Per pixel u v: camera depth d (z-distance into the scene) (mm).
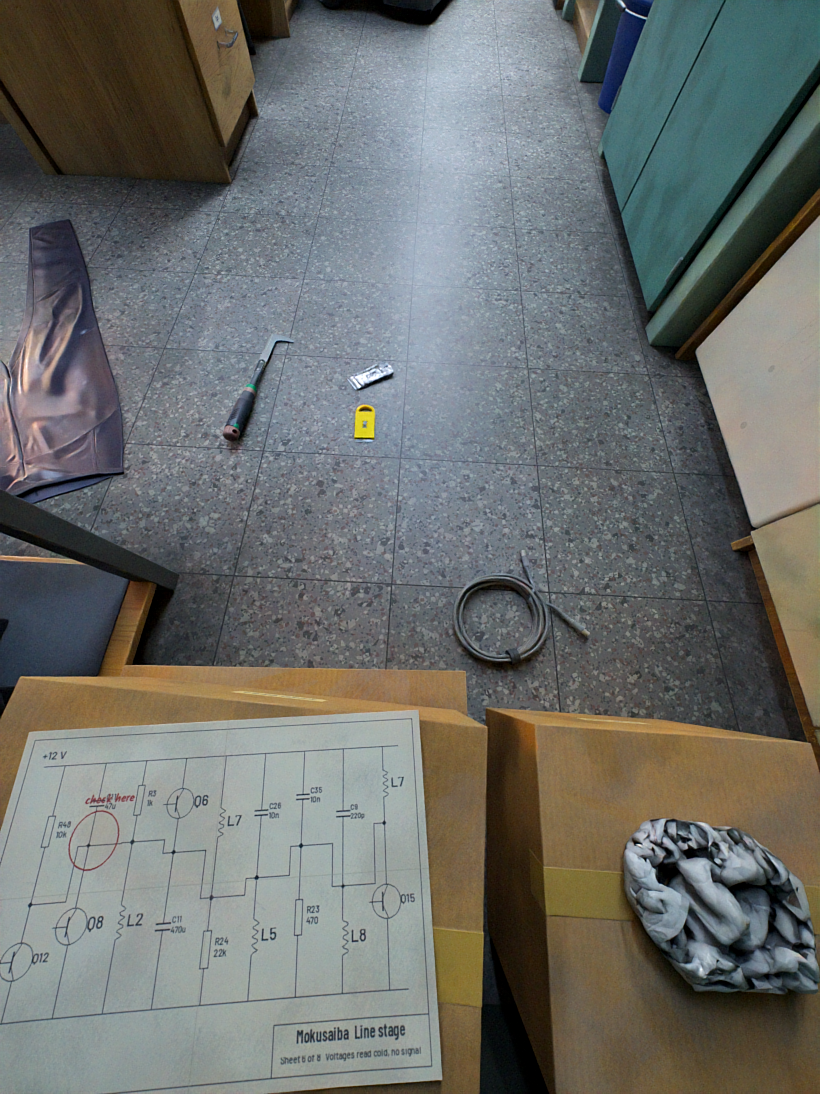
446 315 982
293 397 867
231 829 263
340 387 882
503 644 667
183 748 281
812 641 576
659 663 661
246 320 958
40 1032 223
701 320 884
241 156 1246
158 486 772
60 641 586
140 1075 218
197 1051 222
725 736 410
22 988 230
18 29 915
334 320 965
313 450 814
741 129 690
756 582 722
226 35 1075
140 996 230
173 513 749
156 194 1155
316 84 1450
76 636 589
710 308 855
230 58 1107
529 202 1184
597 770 388
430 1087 221
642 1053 312
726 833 340
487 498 779
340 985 234
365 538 738
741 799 382
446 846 264
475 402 874
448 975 239
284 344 930
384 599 693
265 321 959
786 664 659
